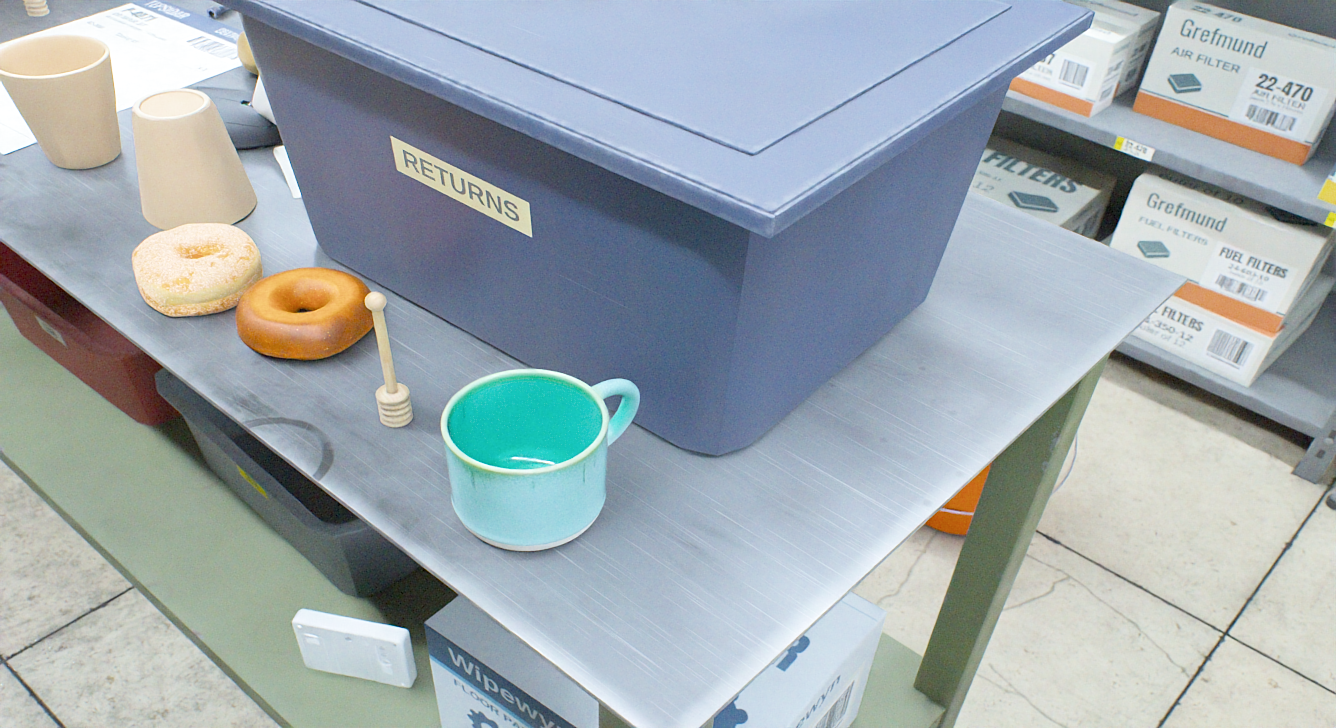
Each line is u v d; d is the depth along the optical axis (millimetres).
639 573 661
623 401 701
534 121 597
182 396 1454
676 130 589
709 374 677
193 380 773
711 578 661
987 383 810
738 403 700
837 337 761
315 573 1450
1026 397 800
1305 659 1702
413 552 666
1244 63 1818
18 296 1599
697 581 659
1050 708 1615
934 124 627
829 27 694
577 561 666
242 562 1458
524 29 672
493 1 702
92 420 1647
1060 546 1854
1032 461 1054
